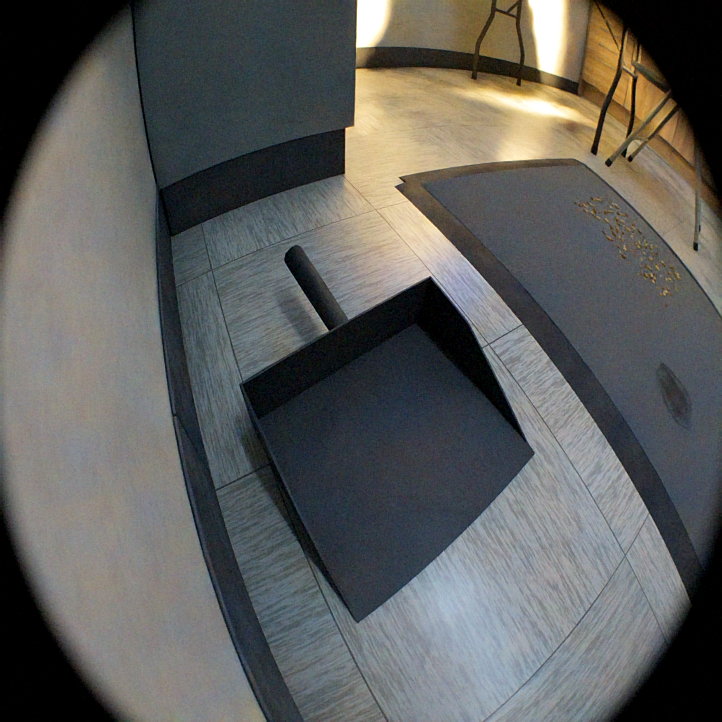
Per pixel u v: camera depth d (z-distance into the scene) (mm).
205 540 218
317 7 439
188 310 477
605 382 426
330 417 389
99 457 107
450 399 406
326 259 541
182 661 103
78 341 111
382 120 919
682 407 402
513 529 327
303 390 403
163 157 479
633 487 342
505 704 226
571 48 1731
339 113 606
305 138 609
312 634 270
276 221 599
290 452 364
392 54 1394
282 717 173
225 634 177
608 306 518
